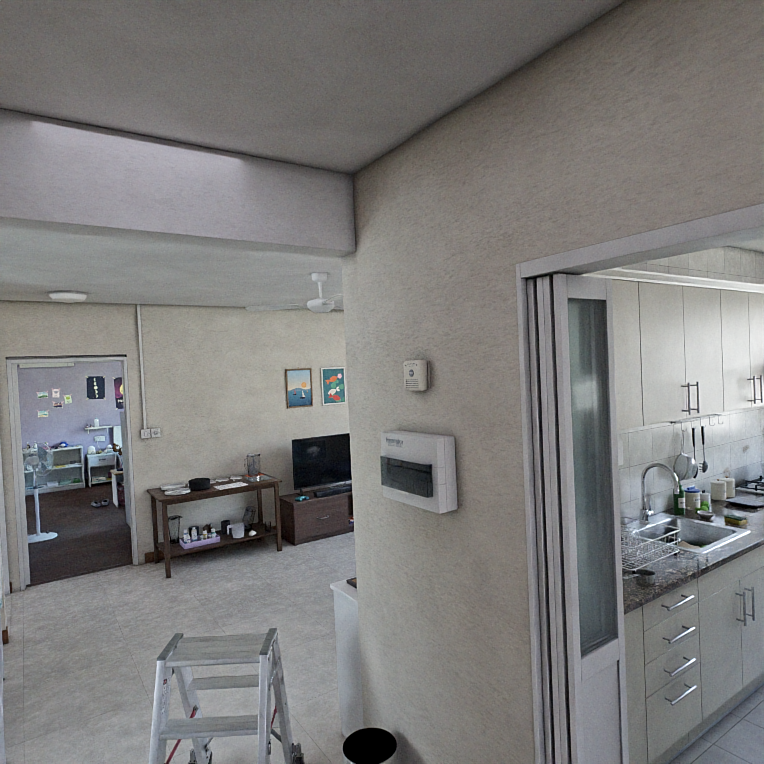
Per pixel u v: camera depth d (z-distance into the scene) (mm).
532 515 1449
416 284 1804
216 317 5815
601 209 1225
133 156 1663
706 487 3641
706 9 1021
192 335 5673
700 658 2467
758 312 3346
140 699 3098
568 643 1384
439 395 1734
